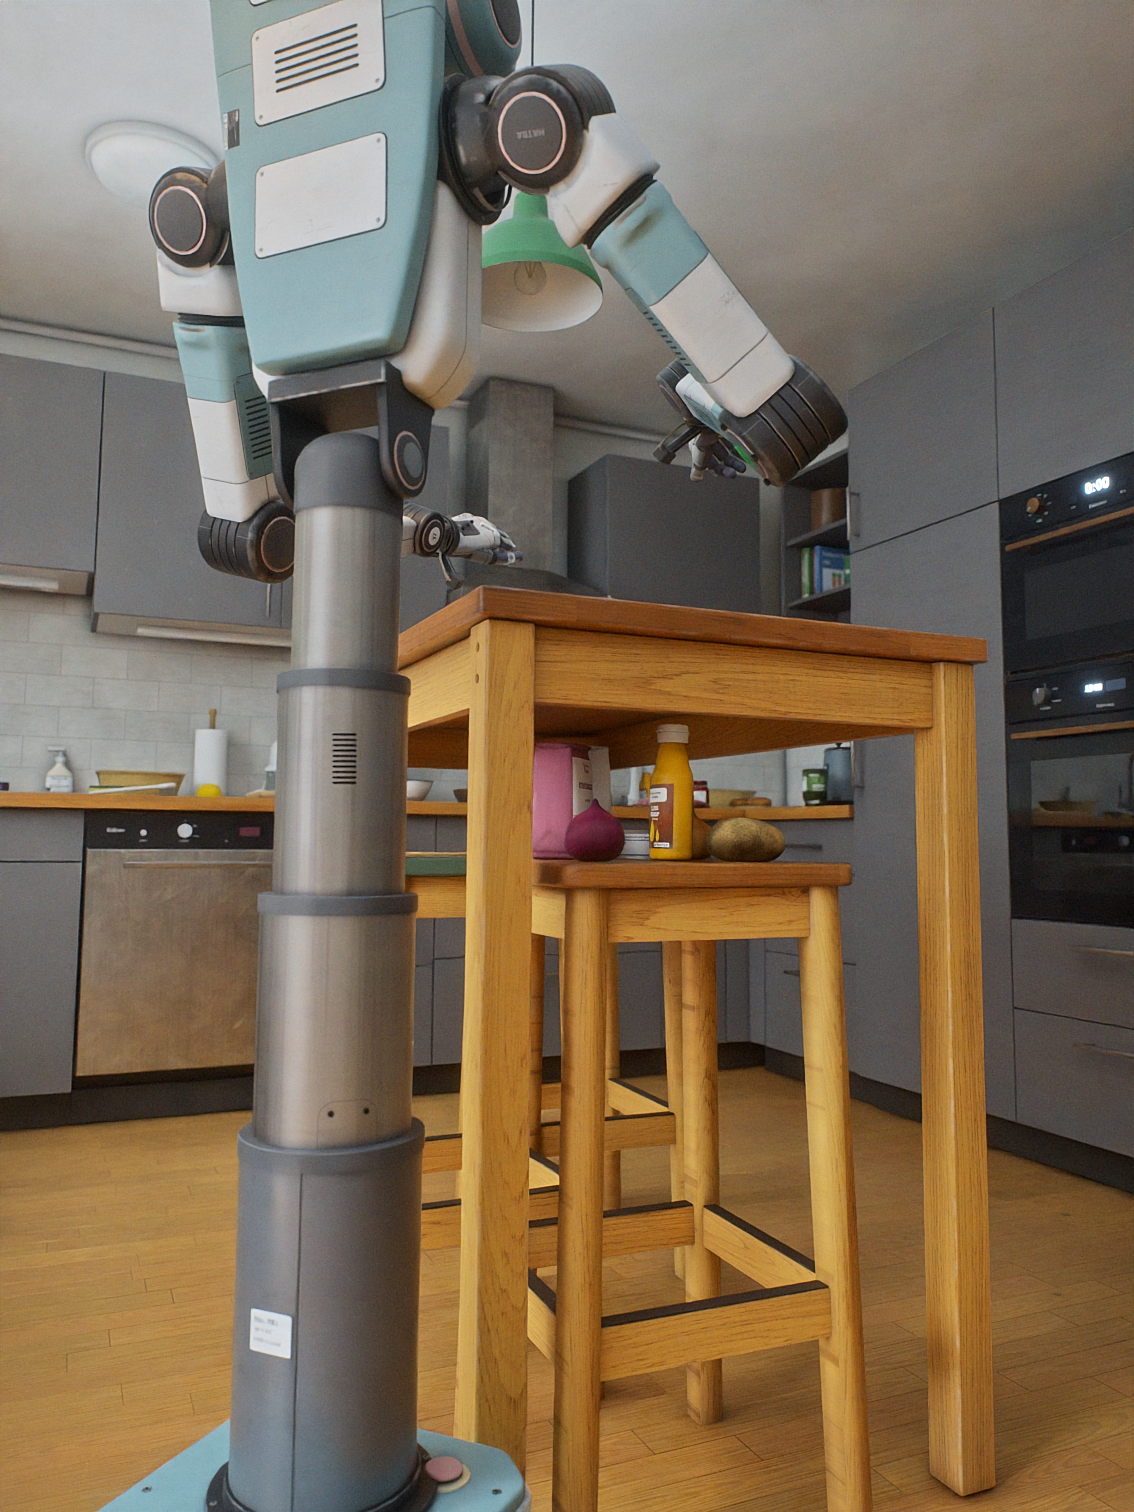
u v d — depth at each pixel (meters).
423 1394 1.579
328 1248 0.909
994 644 2.882
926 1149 1.412
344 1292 0.909
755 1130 3.046
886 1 2.212
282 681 0.993
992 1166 2.724
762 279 3.308
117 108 2.558
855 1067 3.334
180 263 1.155
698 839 1.474
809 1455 1.430
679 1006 2.051
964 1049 1.390
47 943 2.988
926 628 3.113
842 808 3.385
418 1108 3.262
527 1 2.221
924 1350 1.730
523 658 1.190
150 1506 0.939
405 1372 0.945
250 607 3.505
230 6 1.057
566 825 1.362
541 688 1.214
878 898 3.245
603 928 1.179
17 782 3.508
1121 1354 1.722
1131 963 2.473
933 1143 1.401
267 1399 0.904
